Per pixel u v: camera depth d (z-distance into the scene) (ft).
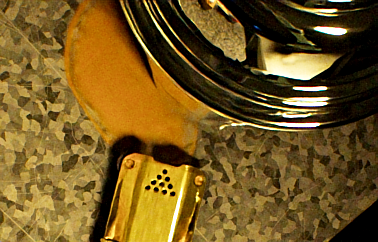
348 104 0.676
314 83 0.654
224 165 1.211
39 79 1.185
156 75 0.994
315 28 0.587
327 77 0.643
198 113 0.999
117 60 1.191
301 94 0.661
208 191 1.211
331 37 0.591
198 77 0.683
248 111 0.697
